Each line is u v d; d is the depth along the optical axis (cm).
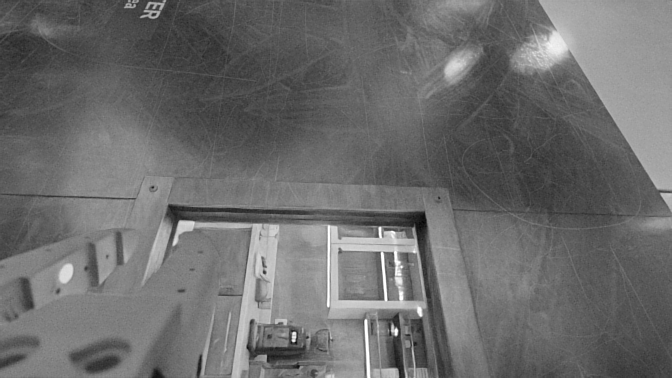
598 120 27.8
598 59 37.8
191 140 22.4
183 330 6.1
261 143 22.9
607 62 37.6
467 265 19.5
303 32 30.3
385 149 23.7
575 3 44.6
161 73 25.6
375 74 28.1
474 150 24.5
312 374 184.6
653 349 18.0
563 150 25.5
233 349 181.5
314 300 257.8
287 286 261.5
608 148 26.1
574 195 23.2
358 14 32.9
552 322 18.2
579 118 27.7
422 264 21.5
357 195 21.1
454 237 20.2
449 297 18.1
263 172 21.6
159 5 30.3
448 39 32.1
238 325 190.2
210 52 27.5
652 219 22.8
